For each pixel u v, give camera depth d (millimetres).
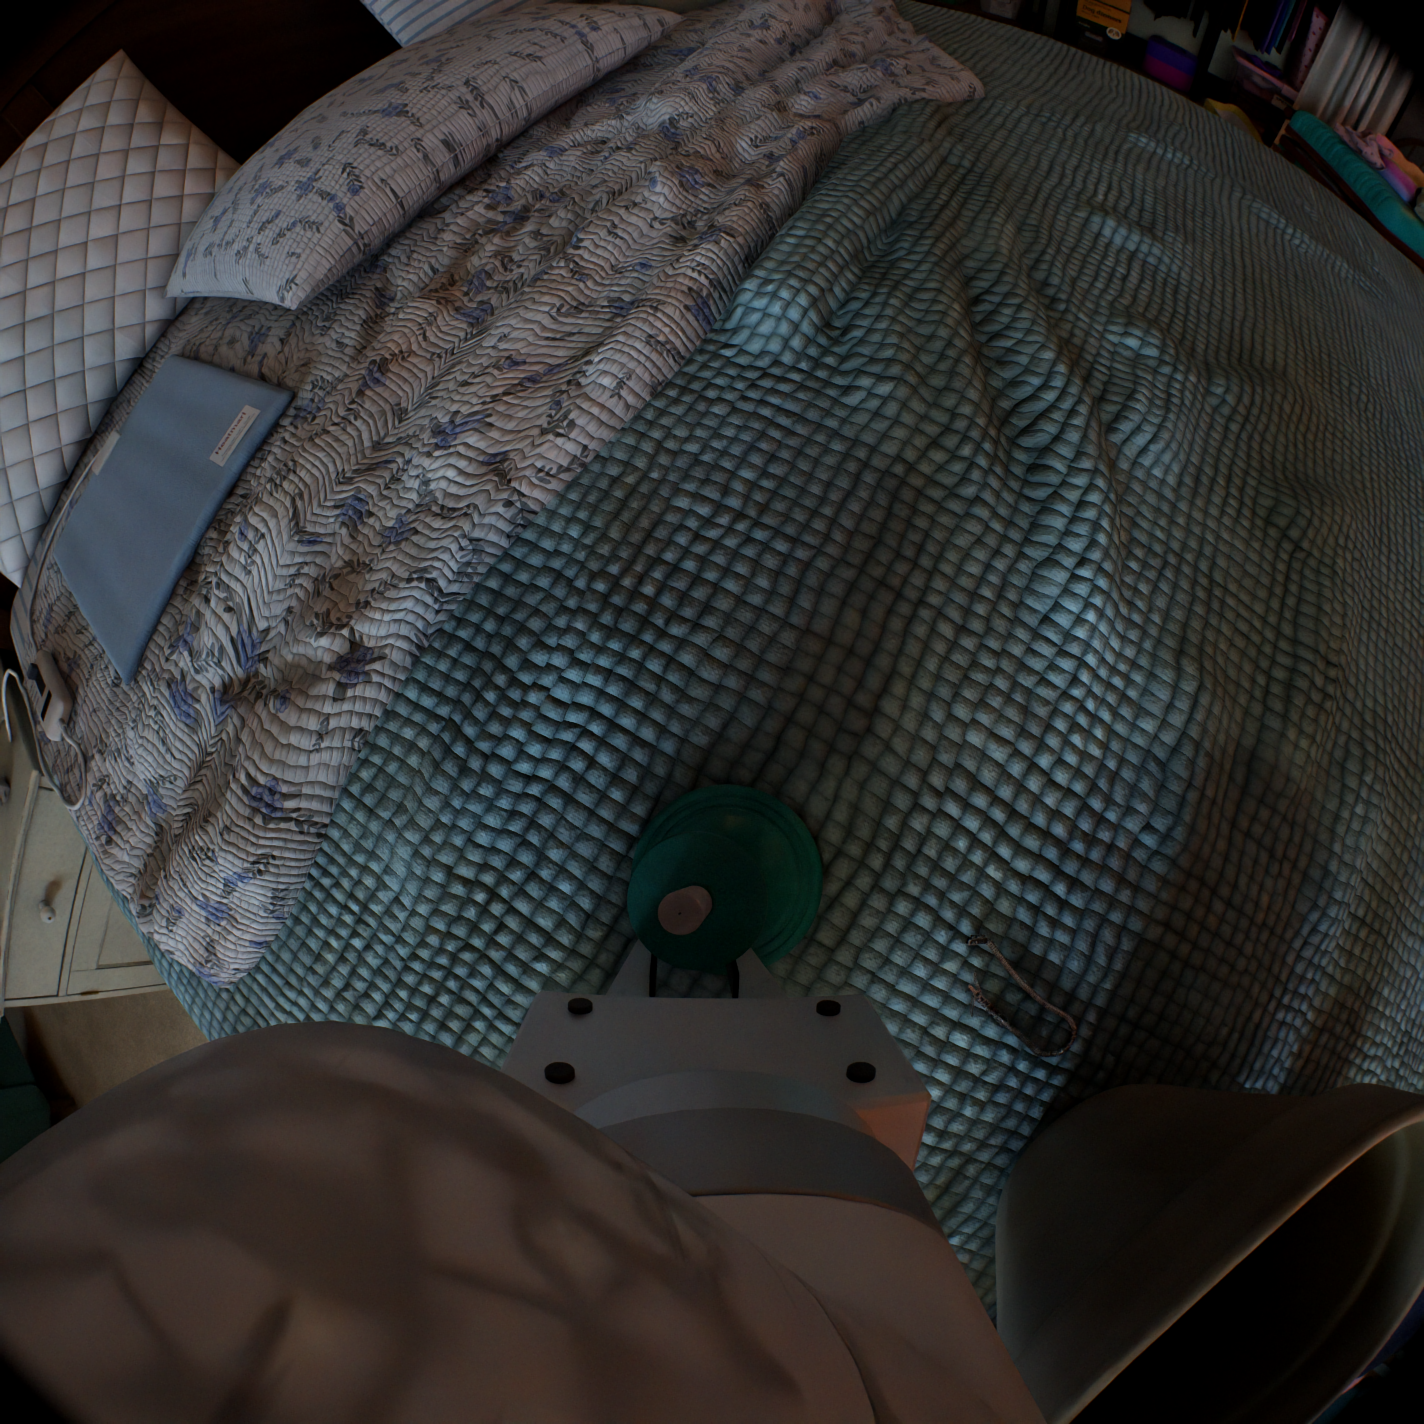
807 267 363
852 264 387
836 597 357
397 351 394
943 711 334
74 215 290
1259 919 276
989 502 347
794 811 332
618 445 394
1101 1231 143
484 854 350
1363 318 344
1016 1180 248
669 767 347
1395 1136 94
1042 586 336
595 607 357
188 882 326
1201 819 287
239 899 334
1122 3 776
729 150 423
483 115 396
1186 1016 271
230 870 324
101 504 446
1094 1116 238
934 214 383
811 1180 65
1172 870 291
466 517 365
